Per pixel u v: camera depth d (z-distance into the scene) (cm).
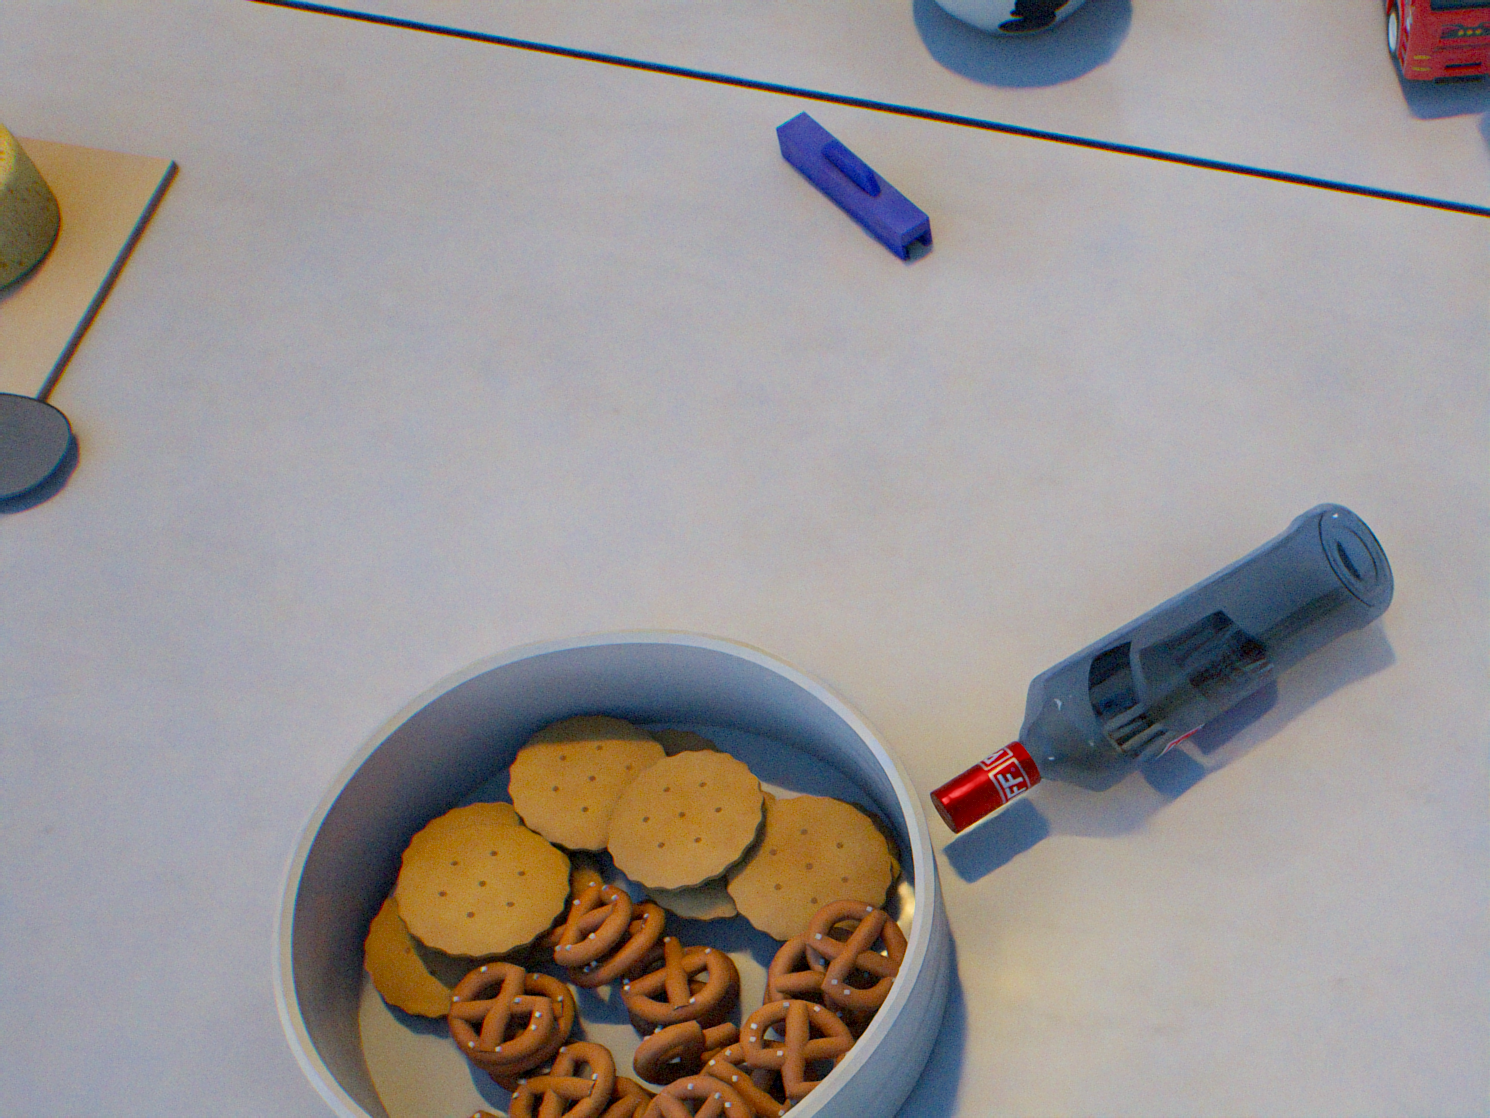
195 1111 49.8
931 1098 50.1
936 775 54.4
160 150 64.7
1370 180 64.5
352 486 58.6
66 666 55.7
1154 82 66.4
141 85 66.0
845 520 58.2
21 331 60.7
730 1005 49.9
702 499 58.5
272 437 59.4
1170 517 58.3
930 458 59.2
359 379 60.4
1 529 57.8
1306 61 66.9
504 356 60.9
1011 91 66.2
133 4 67.7
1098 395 60.4
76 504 58.2
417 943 50.0
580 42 67.1
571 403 60.1
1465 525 58.3
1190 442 59.6
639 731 52.7
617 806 50.6
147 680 55.5
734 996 50.1
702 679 51.6
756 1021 46.8
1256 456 59.4
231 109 65.5
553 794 51.3
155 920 52.2
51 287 61.5
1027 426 59.8
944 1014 51.2
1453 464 59.3
